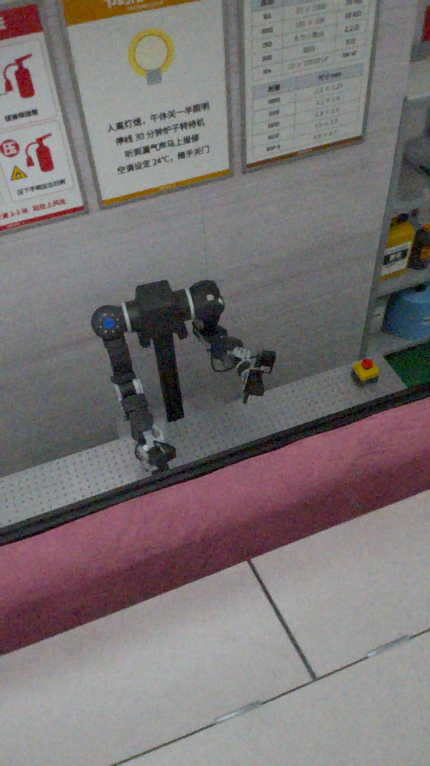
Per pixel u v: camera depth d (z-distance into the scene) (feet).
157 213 6.845
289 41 6.044
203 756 2.889
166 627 3.510
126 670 3.313
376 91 6.801
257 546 4.599
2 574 3.639
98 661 3.390
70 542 3.649
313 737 2.922
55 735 3.047
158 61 5.727
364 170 7.491
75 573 3.904
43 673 3.378
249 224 7.410
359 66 6.501
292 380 9.848
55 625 4.315
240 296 8.165
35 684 3.325
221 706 3.048
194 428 7.063
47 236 6.553
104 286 7.257
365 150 7.294
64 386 8.125
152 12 5.412
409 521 3.889
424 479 4.816
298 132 6.783
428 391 4.020
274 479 4.002
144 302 6.195
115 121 5.966
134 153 6.258
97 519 3.597
